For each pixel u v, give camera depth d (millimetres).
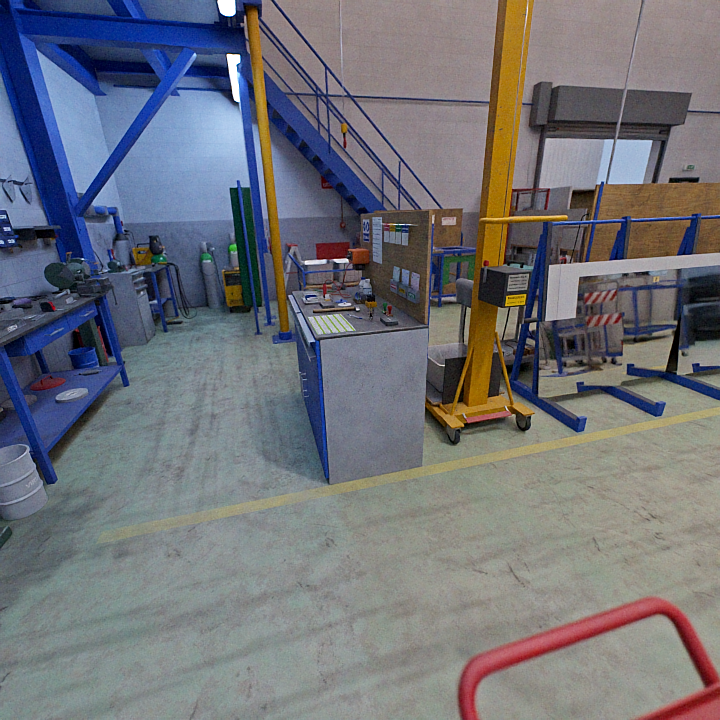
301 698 1164
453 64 6248
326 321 2005
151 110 3598
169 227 6024
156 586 1537
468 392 2540
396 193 6756
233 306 6500
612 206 2911
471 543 1690
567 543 1674
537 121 6753
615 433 2479
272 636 1339
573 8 6420
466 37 6155
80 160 4539
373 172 6527
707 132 7977
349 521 1834
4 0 3134
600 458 2236
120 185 5660
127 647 1319
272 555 1662
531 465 2194
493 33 6238
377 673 1221
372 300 2322
